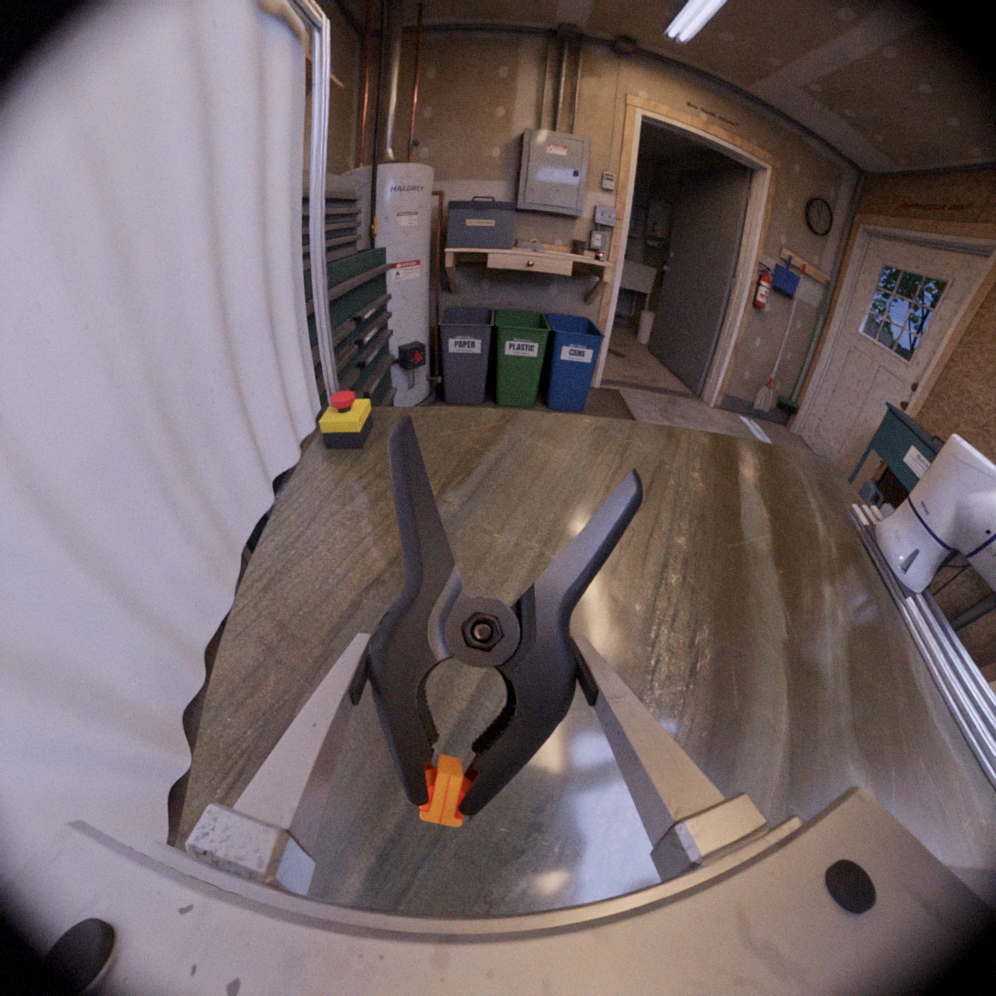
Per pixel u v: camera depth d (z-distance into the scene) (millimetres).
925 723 169
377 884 138
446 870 160
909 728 175
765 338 1951
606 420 653
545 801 218
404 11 467
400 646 97
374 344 1091
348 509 446
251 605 324
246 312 314
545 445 576
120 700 124
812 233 1234
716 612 364
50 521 86
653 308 3451
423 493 120
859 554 435
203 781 159
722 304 1968
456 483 496
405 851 169
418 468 124
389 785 217
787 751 216
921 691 205
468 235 1411
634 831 187
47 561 82
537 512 467
